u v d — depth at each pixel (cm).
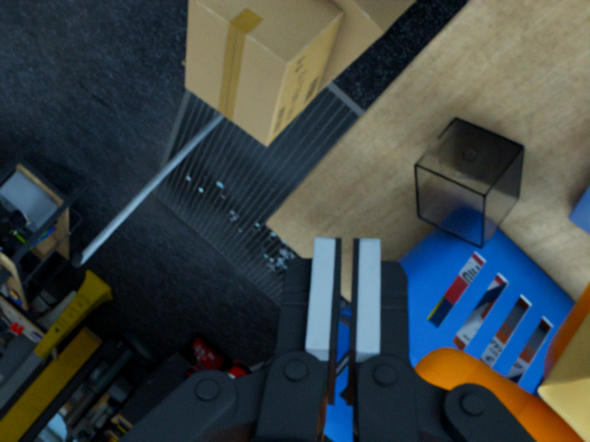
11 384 1434.3
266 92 144.7
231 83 150.4
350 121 213.9
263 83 142.5
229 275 416.1
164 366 643.9
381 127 72.8
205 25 137.1
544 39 48.2
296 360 15.0
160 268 501.3
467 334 89.5
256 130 161.1
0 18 315.6
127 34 256.9
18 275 470.9
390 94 67.1
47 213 453.3
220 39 138.2
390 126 71.6
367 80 192.1
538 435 44.1
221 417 14.8
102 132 360.1
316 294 16.1
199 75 156.2
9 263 432.7
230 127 268.2
